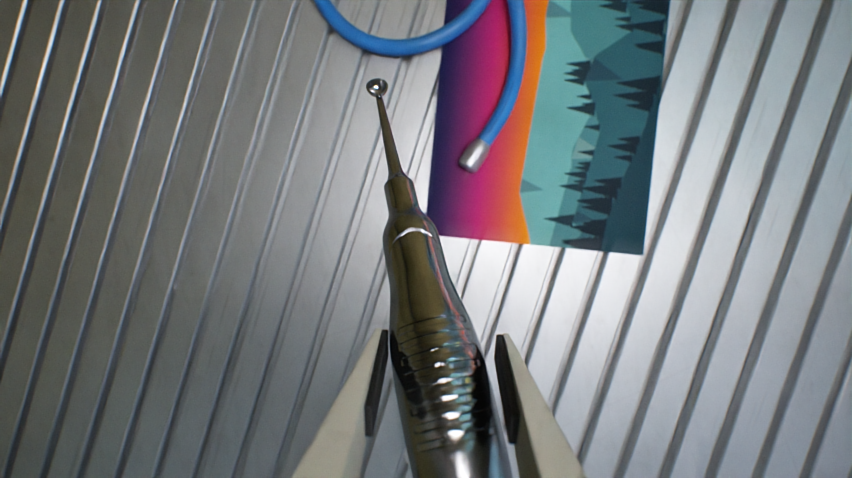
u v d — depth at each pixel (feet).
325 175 1.334
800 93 1.219
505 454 0.362
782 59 1.215
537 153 1.260
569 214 1.257
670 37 1.274
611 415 1.265
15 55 1.399
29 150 1.415
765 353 1.231
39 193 1.384
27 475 1.403
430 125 1.329
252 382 1.343
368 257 1.310
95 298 1.399
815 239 1.217
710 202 1.267
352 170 1.309
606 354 1.263
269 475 1.344
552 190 1.259
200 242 1.348
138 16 1.371
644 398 1.284
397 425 1.312
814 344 1.221
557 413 1.276
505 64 1.263
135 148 1.366
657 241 1.251
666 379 1.252
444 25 1.274
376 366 0.372
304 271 1.325
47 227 1.384
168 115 1.349
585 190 1.252
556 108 1.254
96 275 1.377
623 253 1.247
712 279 1.239
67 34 1.369
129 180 1.383
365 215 1.309
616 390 1.263
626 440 1.302
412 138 1.295
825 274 1.243
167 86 1.348
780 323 1.227
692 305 1.244
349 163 1.310
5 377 1.403
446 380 0.370
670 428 1.254
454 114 1.276
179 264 1.368
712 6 1.227
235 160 1.336
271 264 1.332
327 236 1.318
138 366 1.369
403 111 1.295
